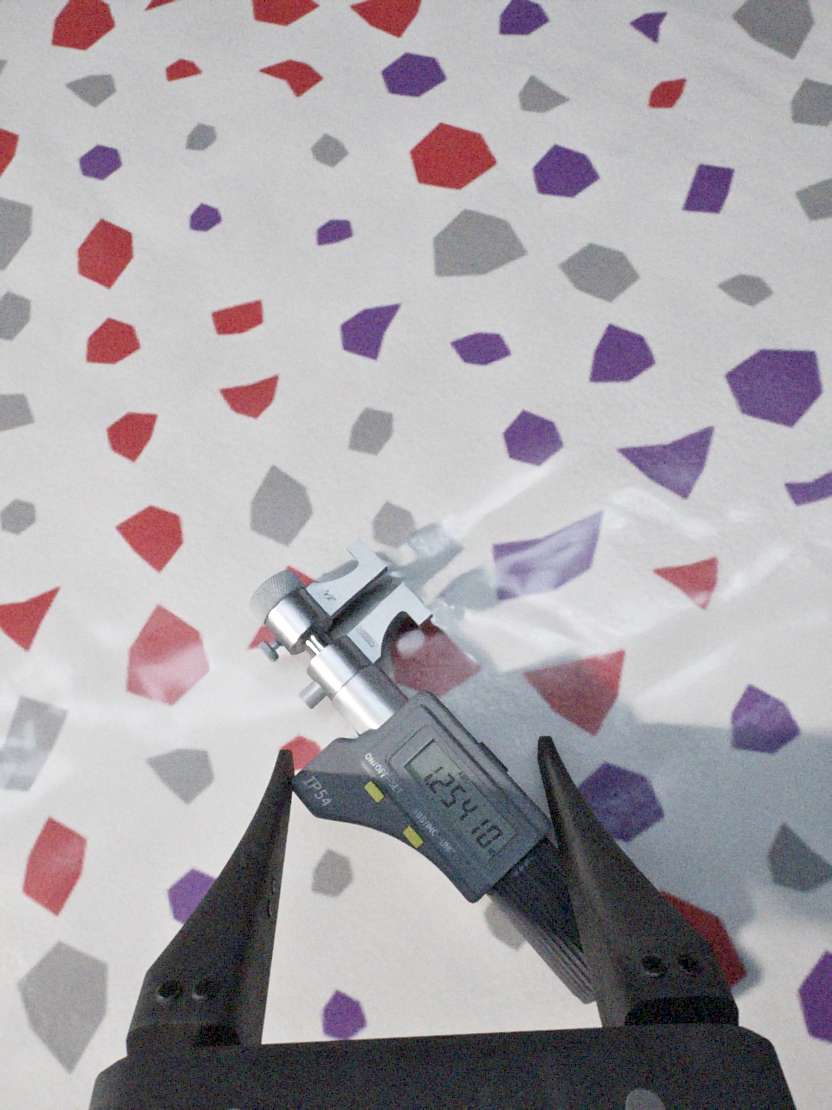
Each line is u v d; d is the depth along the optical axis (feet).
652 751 0.767
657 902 0.542
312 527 0.868
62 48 1.095
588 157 0.953
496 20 1.023
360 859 0.772
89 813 0.813
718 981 0.485
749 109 0.945
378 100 1.011
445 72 1.010
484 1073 0.430
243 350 0.937
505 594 0.824
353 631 0.785
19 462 0.931
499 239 0.937
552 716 0.787
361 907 0.760
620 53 0.987
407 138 0.990
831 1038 0.689
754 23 0.976
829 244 0.887
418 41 1.028
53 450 0.930
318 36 1.049
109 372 0.950
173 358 0.945
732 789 0.750
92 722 0.838
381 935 0.752
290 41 1.053
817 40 0.959
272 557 0.864
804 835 0.733
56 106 1.069
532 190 0.949
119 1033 0.755
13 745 0.842
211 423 0.916
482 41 1.016
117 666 0.852
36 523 0.908
